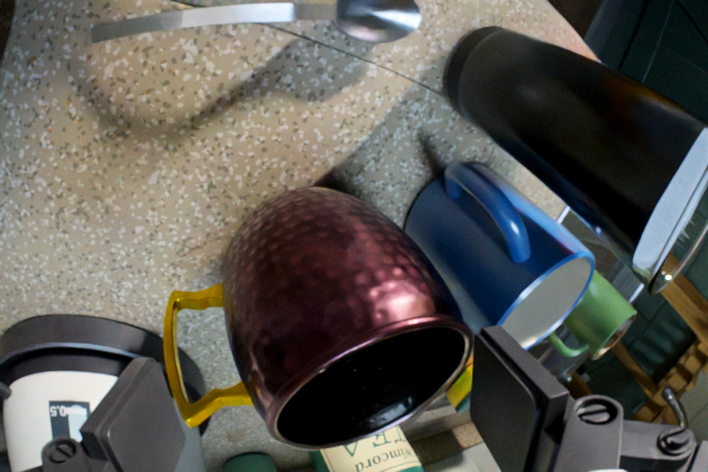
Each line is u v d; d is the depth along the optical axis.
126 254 0.174
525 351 0.086
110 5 0.103
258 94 0.157
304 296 0.124
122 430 0.068
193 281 0.204
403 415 0.171
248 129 0.166
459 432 0.613
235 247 0.160
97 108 0.127
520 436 0.074
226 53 0.140
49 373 0.153
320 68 0.161
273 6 0.126
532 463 0.071
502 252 0.182
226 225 0.192
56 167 0.131
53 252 0.152
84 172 0.140
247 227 0.163
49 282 0.159
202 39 0.131
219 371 0.261
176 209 0.174
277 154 0.180
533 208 0.198
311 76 0.162
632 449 0.053
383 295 0.123
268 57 0.149
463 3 0.164
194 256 0.194
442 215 0.214
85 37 0.106
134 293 0.190
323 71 0.163
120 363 0.186
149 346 0.201
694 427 0.863
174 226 0.178
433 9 0.162
